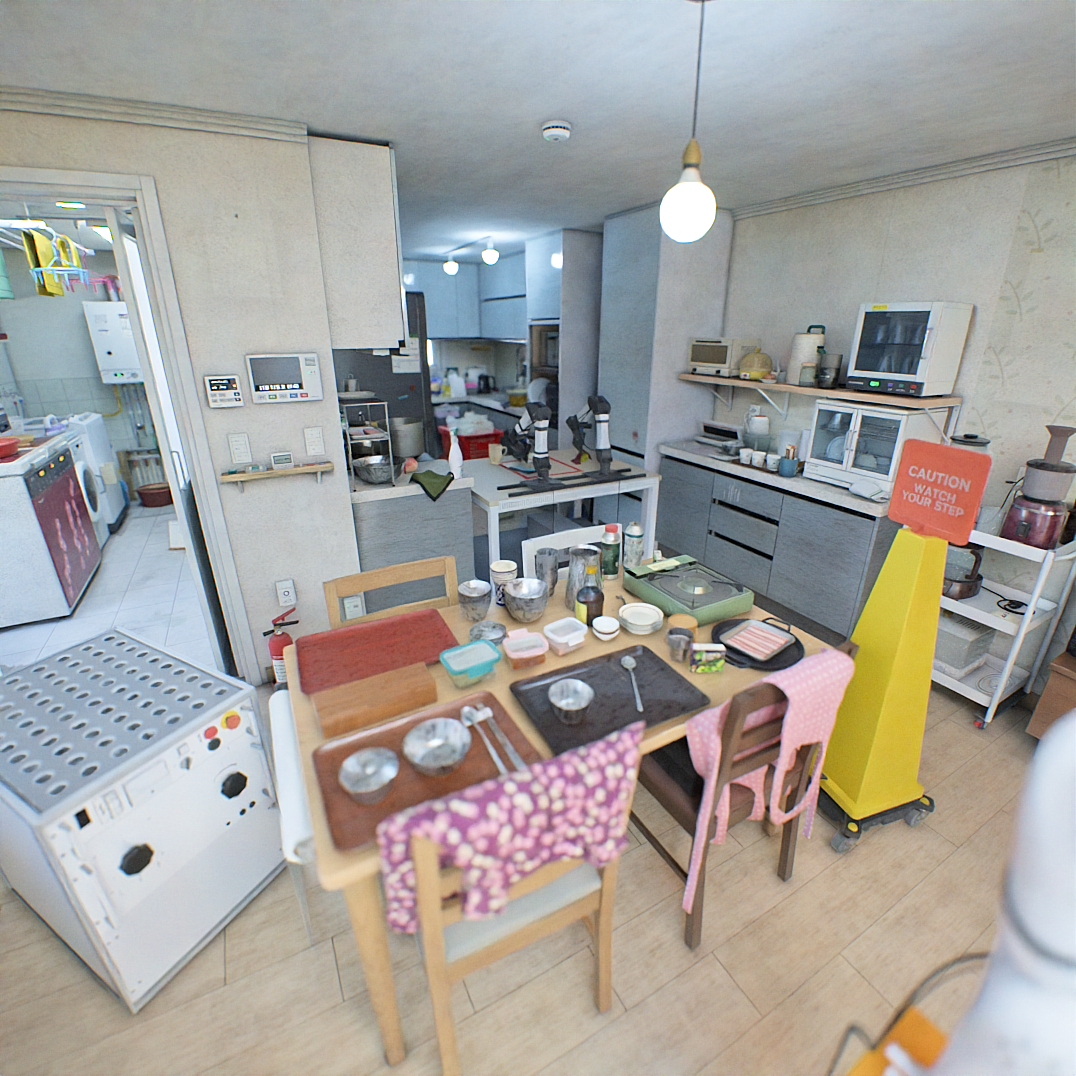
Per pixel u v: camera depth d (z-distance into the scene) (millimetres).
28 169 1594
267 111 1762
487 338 6119
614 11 1207
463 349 6462
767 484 2894
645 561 2086
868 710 1650
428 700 1275
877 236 2566
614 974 1367
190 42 1311
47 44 1280
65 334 4645
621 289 3464
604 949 1222
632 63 1454
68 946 1376
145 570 3692
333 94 1644
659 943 1440
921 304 2179
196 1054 1187
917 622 1547
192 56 1381
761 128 1913
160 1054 1183
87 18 1181
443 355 6369
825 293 2854
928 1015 1262
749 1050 1208
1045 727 1968
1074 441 2053
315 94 1641
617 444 3800
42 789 1096
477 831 799
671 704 1276
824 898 1552
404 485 2581
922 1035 678
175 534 4049
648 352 3344
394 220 2179
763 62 1430
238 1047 1203
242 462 2169
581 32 1299
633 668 1413
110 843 1161
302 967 1373
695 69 1481
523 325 5223
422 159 2305
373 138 2041
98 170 1683
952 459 1418
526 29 1286
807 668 1177
